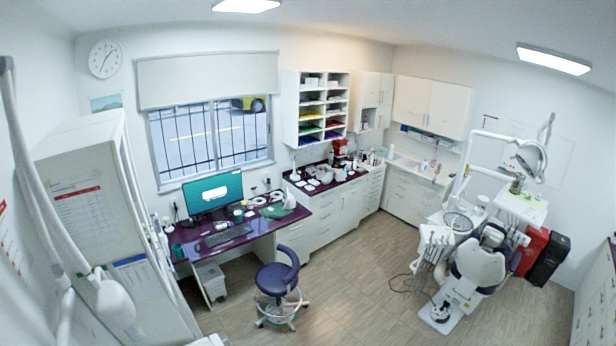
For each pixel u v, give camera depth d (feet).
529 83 6.544
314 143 8.246
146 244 2.418
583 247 5.184
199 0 3.332
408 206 10.769
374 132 12.003
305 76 8.193
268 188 8.748
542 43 3.075
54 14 1.644
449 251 6.952
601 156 4.520
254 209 7.678
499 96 7.670
